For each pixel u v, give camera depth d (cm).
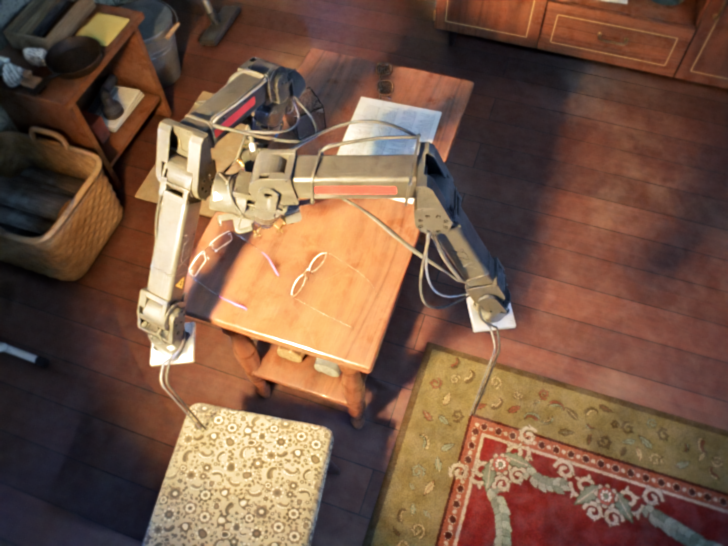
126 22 208.8
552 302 201.1
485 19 244.0
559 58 262.3
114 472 176.2
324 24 278.3
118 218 221.1
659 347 191.7
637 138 237.3
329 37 273.4
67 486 174.4
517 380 186.9
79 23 208.8
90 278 210.9
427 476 172.9
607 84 253.3
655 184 225.3
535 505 167.9
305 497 133.8
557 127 241.4
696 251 209.7
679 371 187.3
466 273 107.4
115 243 218.3
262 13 283.9
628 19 223.6
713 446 174.6
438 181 93.6
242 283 129.3
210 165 101.8
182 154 102.8
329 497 171.1
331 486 172.7
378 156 90.4
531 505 167.9
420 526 166.0
